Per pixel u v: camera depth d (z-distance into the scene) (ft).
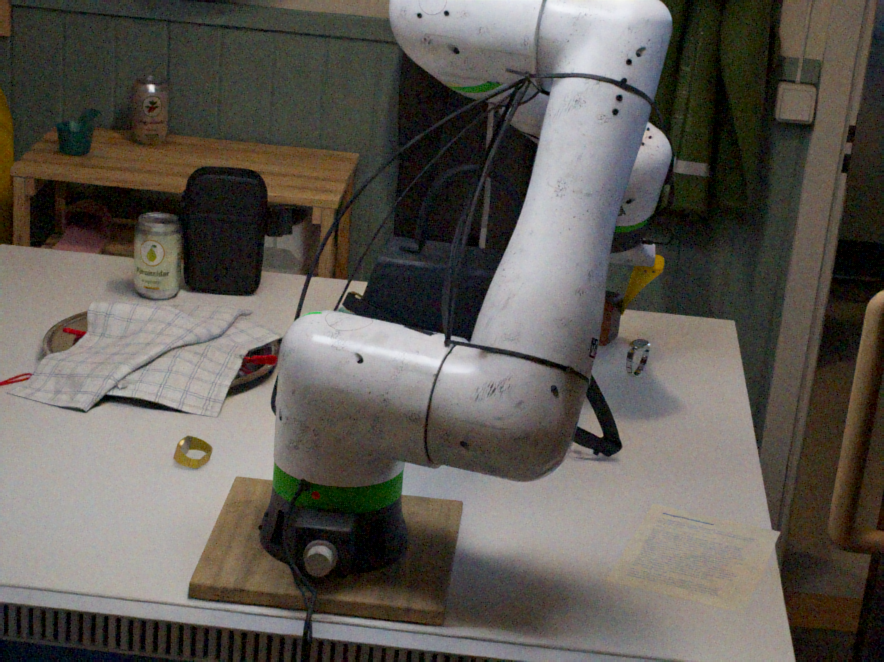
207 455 7.155
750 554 6.834
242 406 7.710
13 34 11.162
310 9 10.976
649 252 8.306
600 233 6.143
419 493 7.086
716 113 10.968
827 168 11.044
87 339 8.029
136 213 11.514
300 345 6.181
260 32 11.045
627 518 7.032
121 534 6.585
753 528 7.036
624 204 7.767
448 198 11.038
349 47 11.039
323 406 6.135
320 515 6.222
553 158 6.177
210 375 7.772
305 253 10.637
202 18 11.015
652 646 6.161
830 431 15.218
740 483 7.406
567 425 6.033
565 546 6.777
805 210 11.146
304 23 10.980
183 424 7.496
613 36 6.201
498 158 10.596
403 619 6.170
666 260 11.366
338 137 11.243
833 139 10.979
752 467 7.558
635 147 6.240
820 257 11.245
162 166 10.606
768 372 11.579
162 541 6.562
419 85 10.816
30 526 6.586
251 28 11.022
